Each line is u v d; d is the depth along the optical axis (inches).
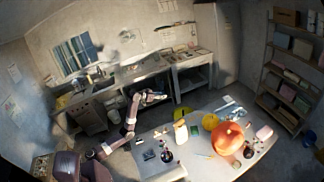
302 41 31.31
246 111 39.76
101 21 74.70
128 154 76.91
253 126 35.41
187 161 33.51
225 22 73.23
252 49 79.72
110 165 71.57
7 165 17.07
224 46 83.61
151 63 94.21
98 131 91.68
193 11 90.55
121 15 77.23
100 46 83.39
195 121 44.76
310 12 20.00
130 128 36.28
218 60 89.30
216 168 29.17
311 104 38.58
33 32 56.31
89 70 88.50
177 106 103.50
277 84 57.34
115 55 91.28
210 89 109.90
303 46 30.91
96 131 91.05
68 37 71.16
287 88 51.20
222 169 28.31
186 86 105.94
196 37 104.30
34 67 65.83
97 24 74.79
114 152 79.70
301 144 41.44
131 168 68.25
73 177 14.92
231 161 29.23
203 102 100.05
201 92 110.23
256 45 74.11
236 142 26.63
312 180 20.93
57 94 84.67
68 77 87.37
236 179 47.68
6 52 36.07
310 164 28.45
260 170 45.41
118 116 100.23
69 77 87.01
